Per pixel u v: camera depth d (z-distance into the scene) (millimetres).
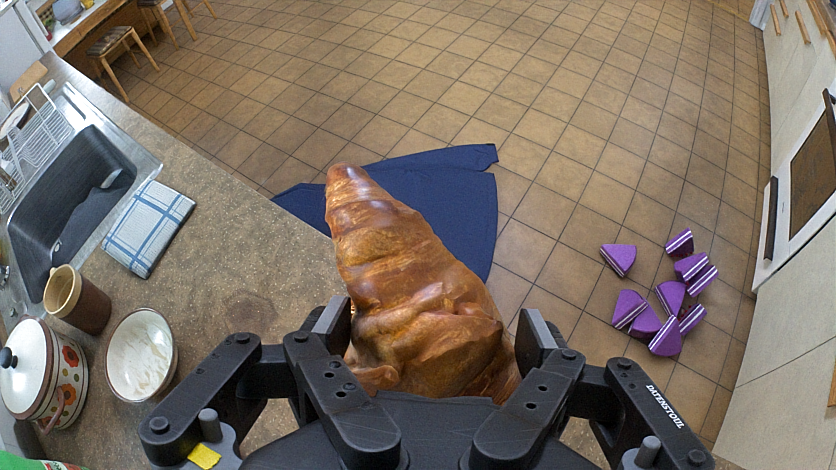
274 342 488
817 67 1035
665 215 1496
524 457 73
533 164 1694
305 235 565
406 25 2359
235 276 543
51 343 416
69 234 756
